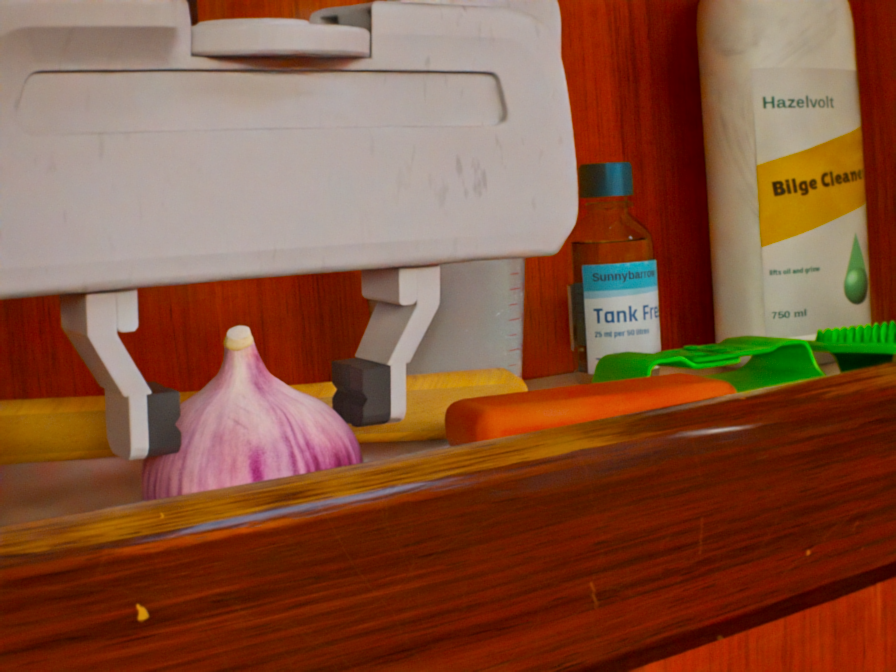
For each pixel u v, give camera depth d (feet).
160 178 1.136
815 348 1.917
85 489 1.601
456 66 1.285
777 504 1.116
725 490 1.080
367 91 1.245
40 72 1.074
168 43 1.107
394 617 0.908
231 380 1.258
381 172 1.254
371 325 1.368
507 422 1.337
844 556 1.169
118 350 1.161
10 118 1.057
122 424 1.194
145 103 1.128
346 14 1.295
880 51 2.355
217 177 1.165
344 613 0.886
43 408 1.498
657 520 1.039
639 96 2.461
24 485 1.648
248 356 1.257
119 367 1.165
